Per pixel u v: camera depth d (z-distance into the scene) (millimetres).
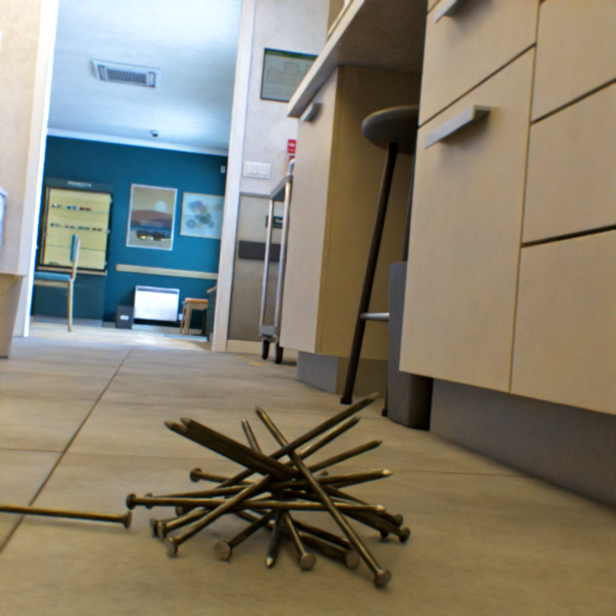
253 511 684
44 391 1614
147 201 11953
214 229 12123
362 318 1878
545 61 972
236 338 4958
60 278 6946
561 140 916
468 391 1285
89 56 8257
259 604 470
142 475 831
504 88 1084
